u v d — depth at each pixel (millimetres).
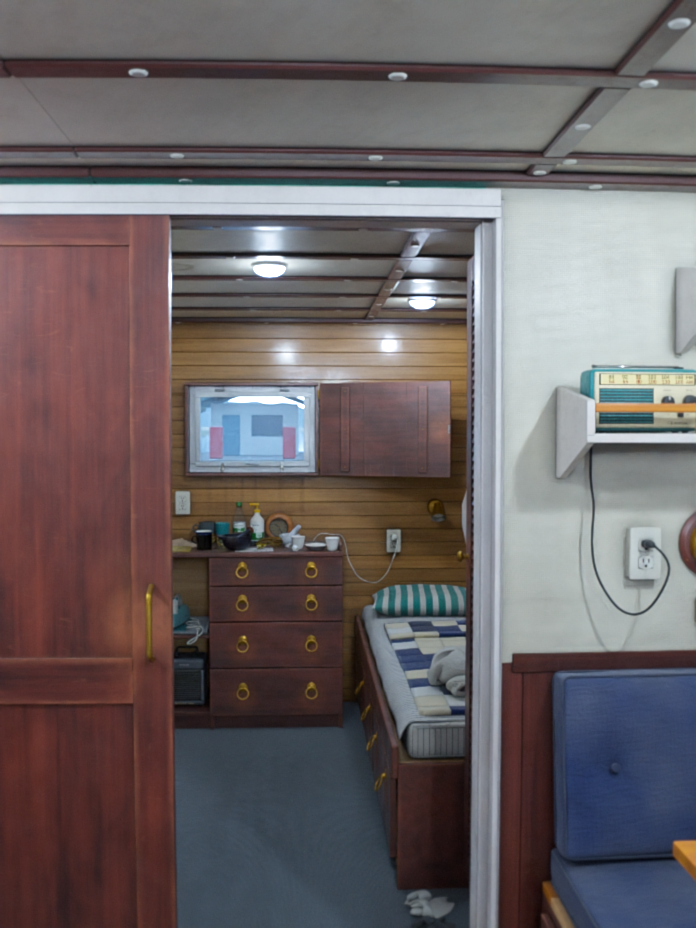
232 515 4641
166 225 1920
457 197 1937
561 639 2040
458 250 2831
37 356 1924
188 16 1205
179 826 3208
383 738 3025
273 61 1356
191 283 3477
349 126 1660
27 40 1273
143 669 1950
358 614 4688
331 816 3299
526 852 2054
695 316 1919
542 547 2031
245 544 4259
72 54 1325
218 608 4220
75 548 1942
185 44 1295
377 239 2668
